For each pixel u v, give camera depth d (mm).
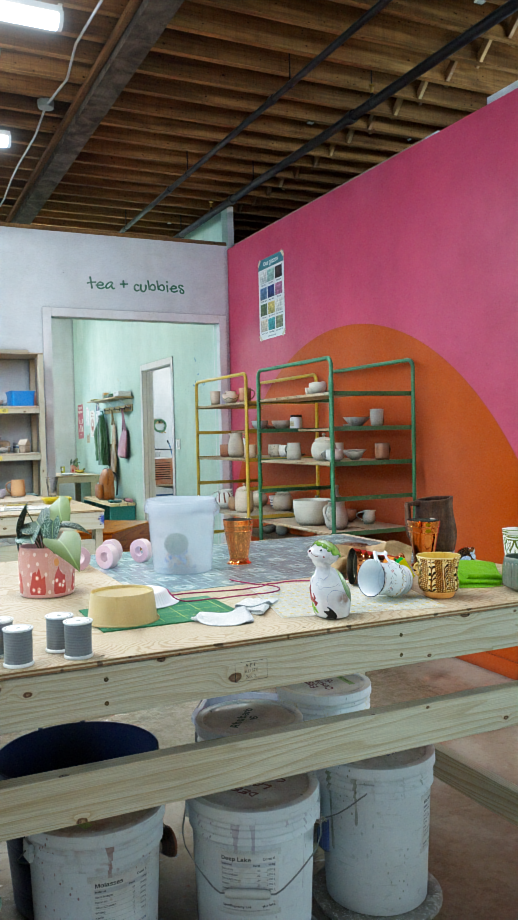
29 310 6541
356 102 5249
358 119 5062
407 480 4898
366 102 4858
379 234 5082
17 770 2363
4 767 2303
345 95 5213
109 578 2135
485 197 4196
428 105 5493
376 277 5128
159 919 2138
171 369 8725
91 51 4520
